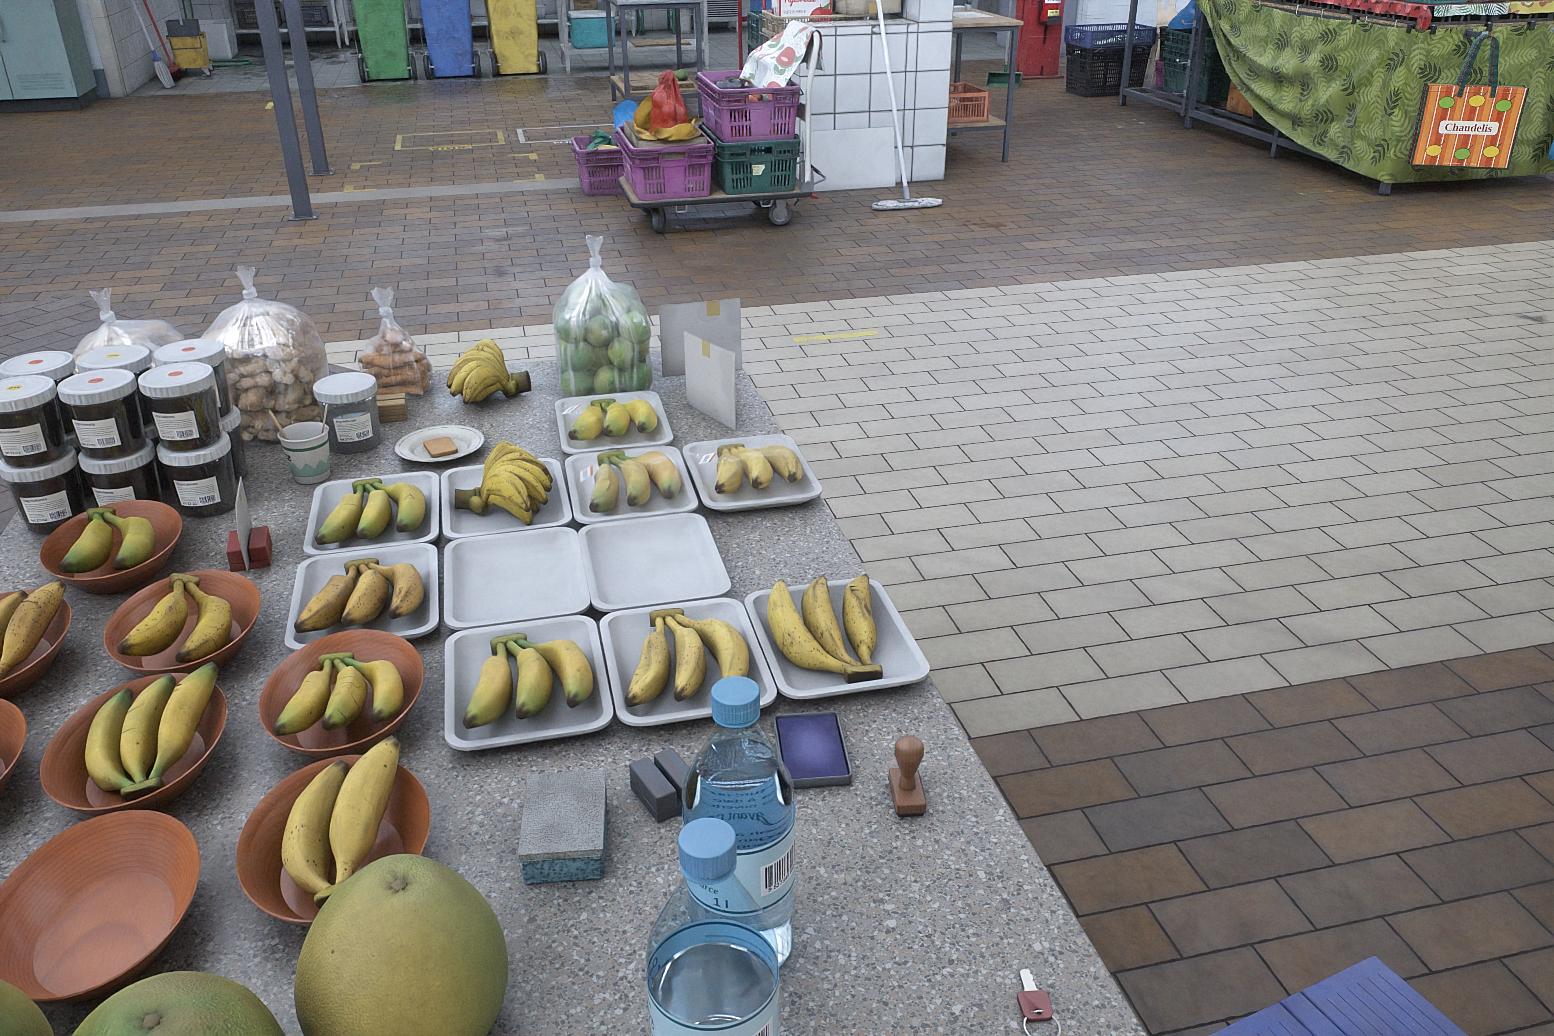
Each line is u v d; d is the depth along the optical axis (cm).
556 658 121.3
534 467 153.1
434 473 161.4
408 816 102.9
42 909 94.9
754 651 124.0
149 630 119.9
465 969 79.3
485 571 141.8
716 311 191.4
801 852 101.3
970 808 105.9
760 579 140.4
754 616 129.8
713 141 596.6
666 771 106.6
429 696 120.9
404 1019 76.9
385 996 76.6
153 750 109.8
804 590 134.7
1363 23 647.6
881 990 88.8
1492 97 605.7
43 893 95.5
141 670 118.8
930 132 681.9
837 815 105.3
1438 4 611.5
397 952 77.1
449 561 140.7
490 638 127.8
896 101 669.5
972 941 92.8
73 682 123.5
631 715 114.7
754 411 184.2
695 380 182.7
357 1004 76.5
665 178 577.9
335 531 144.6
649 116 588.3
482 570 142.0
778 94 572.1
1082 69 940.3
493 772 110.6
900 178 689.9
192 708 111.3
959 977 89.8
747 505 153.0
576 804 101.8
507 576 140.7
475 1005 79.9
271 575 142.1
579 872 98.1
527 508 148.1
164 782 105.8
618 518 149.7
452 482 160.9
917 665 122.1
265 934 93.9
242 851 96.8
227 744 114.5
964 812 105.5
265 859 98.6
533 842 97.8
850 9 661.7
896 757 104.2
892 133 675.8
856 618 126.2
